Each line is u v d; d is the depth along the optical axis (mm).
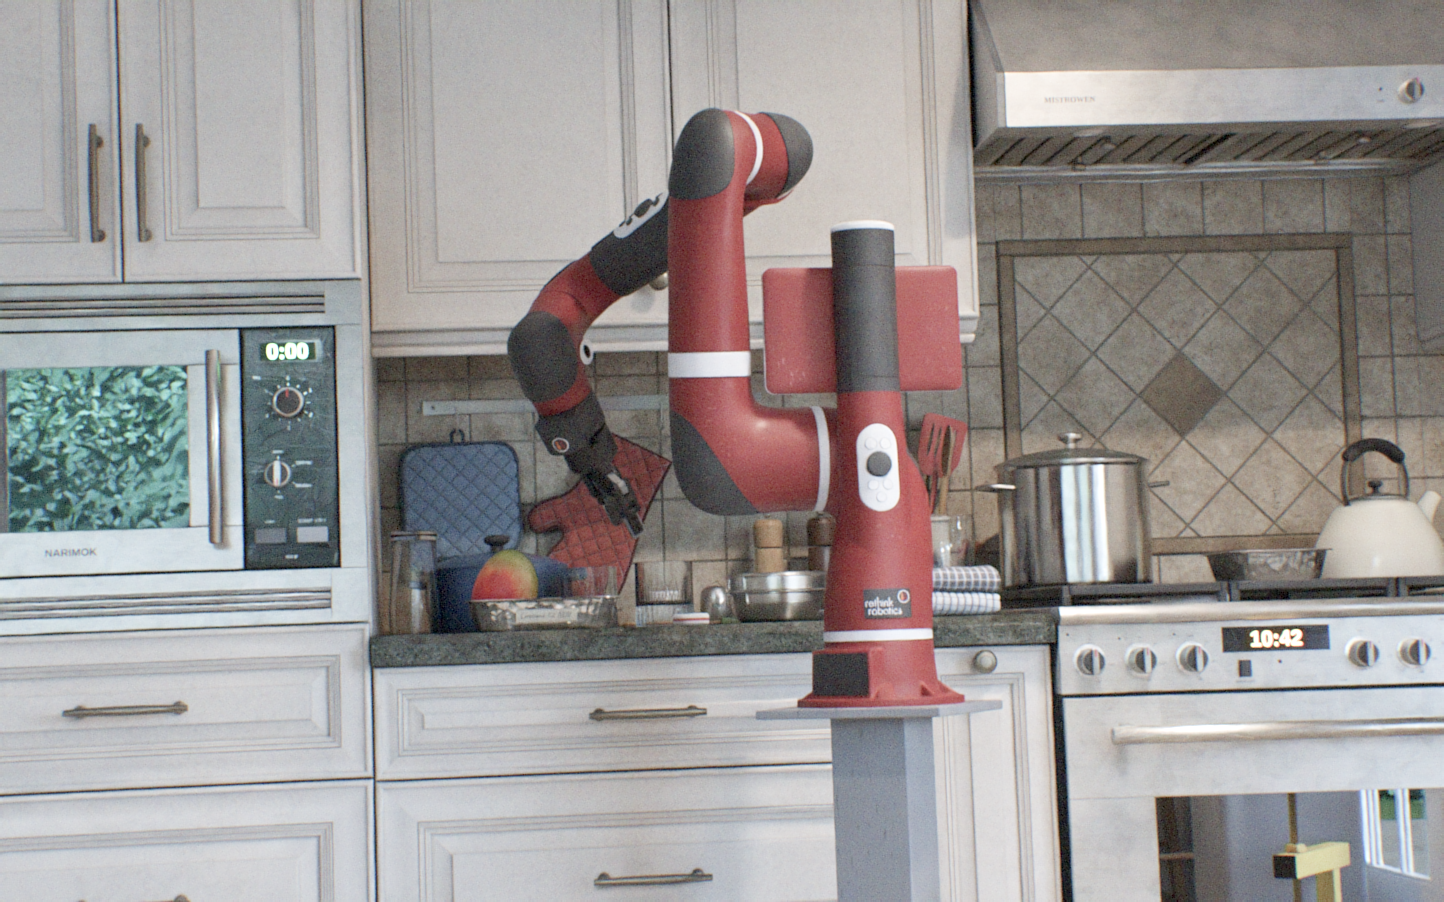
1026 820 3604
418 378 4190
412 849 3518
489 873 3526
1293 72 3850
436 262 3871
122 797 3487
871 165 3943
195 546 3520
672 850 3552
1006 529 4020
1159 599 4215
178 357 3539
